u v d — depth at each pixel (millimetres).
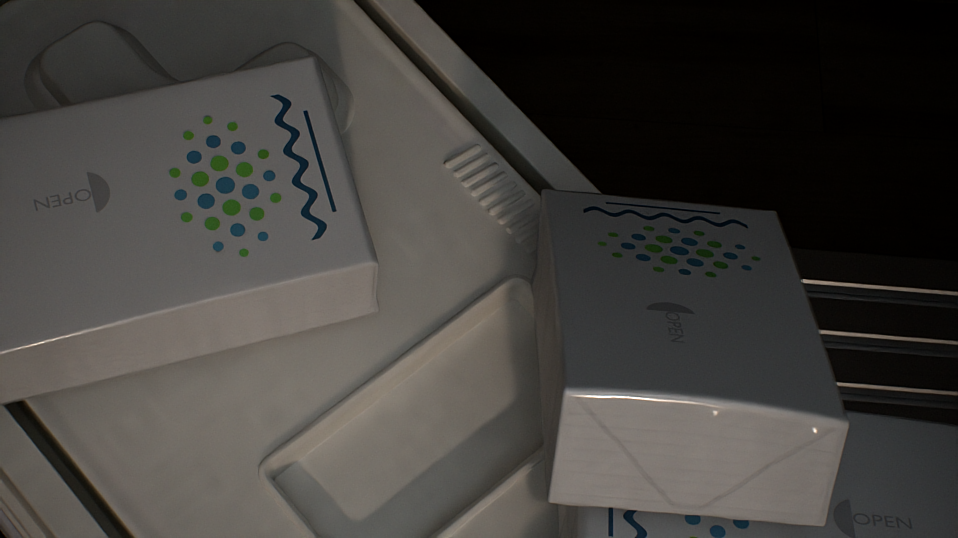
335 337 453
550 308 410
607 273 407
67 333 401
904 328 927
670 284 405
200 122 428
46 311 402
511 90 1907
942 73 1967
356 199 423
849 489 403
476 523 433
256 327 429
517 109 489
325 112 434
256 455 436
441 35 498
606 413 364
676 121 1908
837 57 1965
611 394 361
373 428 451
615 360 371
